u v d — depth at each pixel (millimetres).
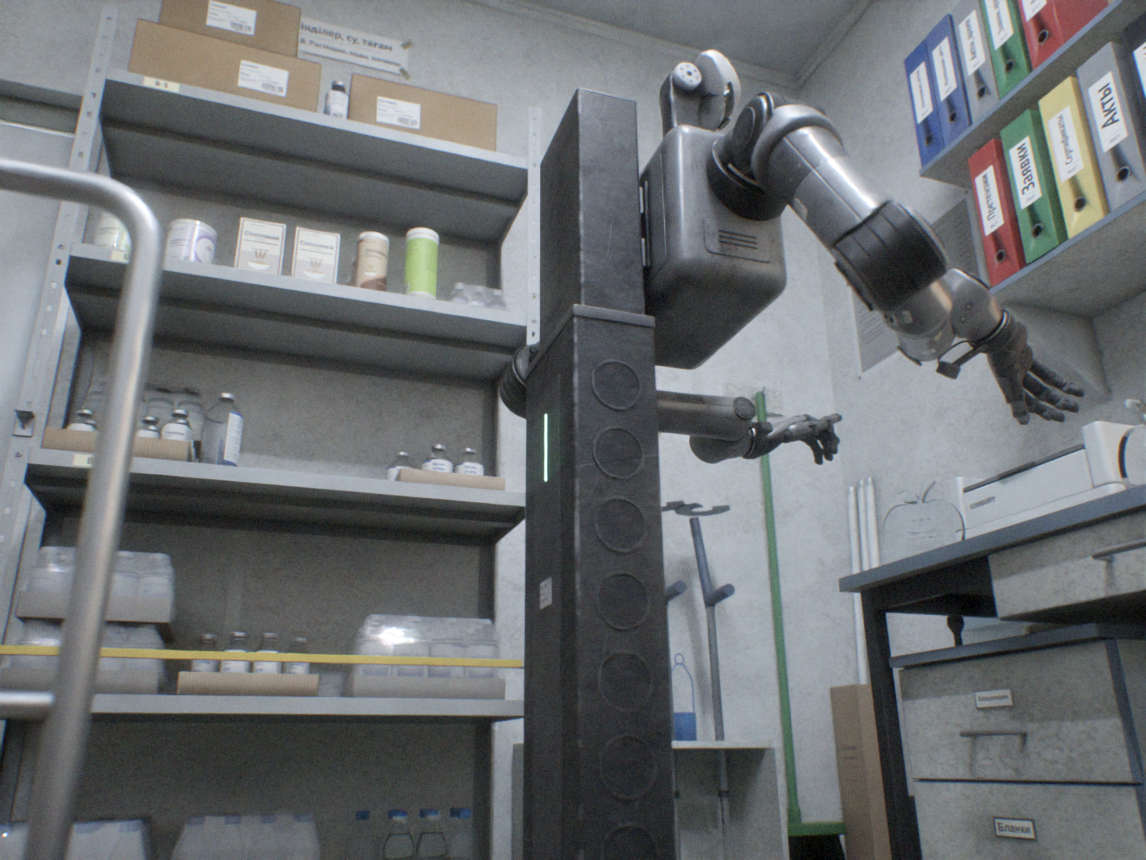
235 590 2030
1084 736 1197
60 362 2060
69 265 1834
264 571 2067
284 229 1981
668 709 967
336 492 1892
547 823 982
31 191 681
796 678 2451
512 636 2218
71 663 582
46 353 1670
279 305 2001
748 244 1162
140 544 1995
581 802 905
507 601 2242
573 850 904
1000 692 1334
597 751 927
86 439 1656
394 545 2189
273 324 2043
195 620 1984
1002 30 1886
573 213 1182
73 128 2296
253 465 2133
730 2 2882
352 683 1727
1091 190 1636
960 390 2294
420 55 2687
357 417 2261
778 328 2826
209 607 2002
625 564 1004
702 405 1398
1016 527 1278
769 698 2404
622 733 941
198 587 2008
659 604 1002
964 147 1994
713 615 2218
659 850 915
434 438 2313
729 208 1171
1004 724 1324
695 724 2205
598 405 1059
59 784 559
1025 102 1859
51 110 2291
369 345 2196
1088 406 1929
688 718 2193
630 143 1222
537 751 1042
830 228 953
